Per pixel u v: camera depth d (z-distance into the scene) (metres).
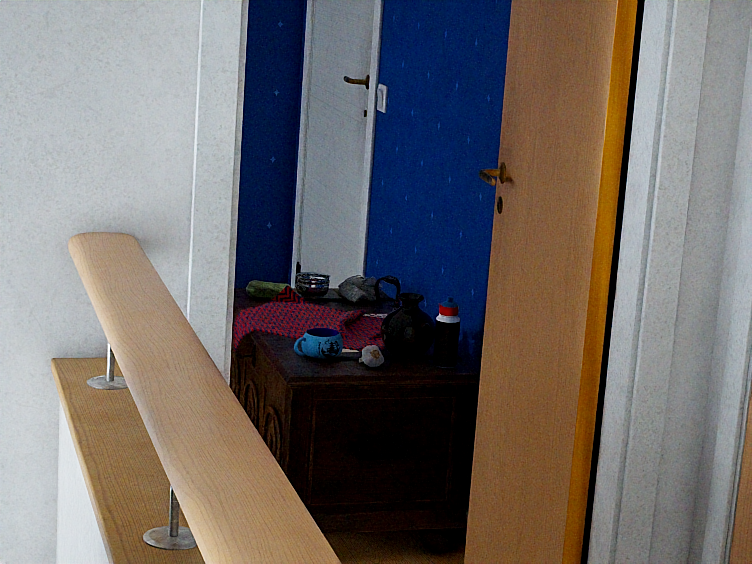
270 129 6.428
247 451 1.699
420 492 4.309
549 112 3.425
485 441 3.882
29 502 2.783
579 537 3.246
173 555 1.960
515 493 3.607
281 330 4.537
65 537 2.659
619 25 3.018
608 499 3.124
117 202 2.705
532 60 3.565
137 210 2.717
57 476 2.786
